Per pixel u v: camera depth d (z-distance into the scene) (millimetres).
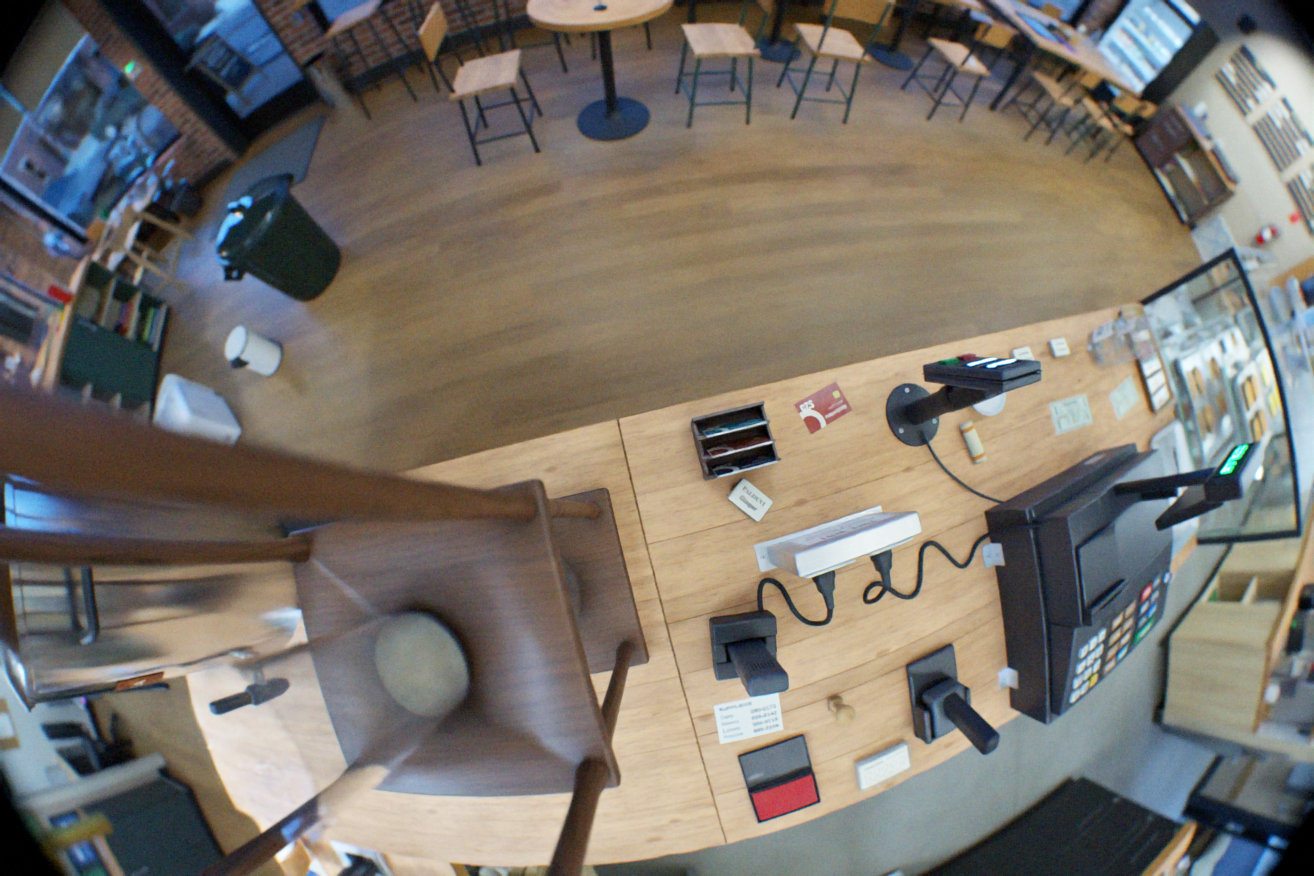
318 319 1684
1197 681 891
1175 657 1118
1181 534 573
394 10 1648
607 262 1719
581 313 1669
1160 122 1723
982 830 1141
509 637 262
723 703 548
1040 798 1148
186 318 1726
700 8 2227
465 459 623
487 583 269
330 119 2048
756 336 1649
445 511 161
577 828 169
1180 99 1406
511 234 1756
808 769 513
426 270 1724
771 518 606
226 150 1876
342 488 97
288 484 77
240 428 1567
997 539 572
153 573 185
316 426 1570
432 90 2040
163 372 1646
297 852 413
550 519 288
